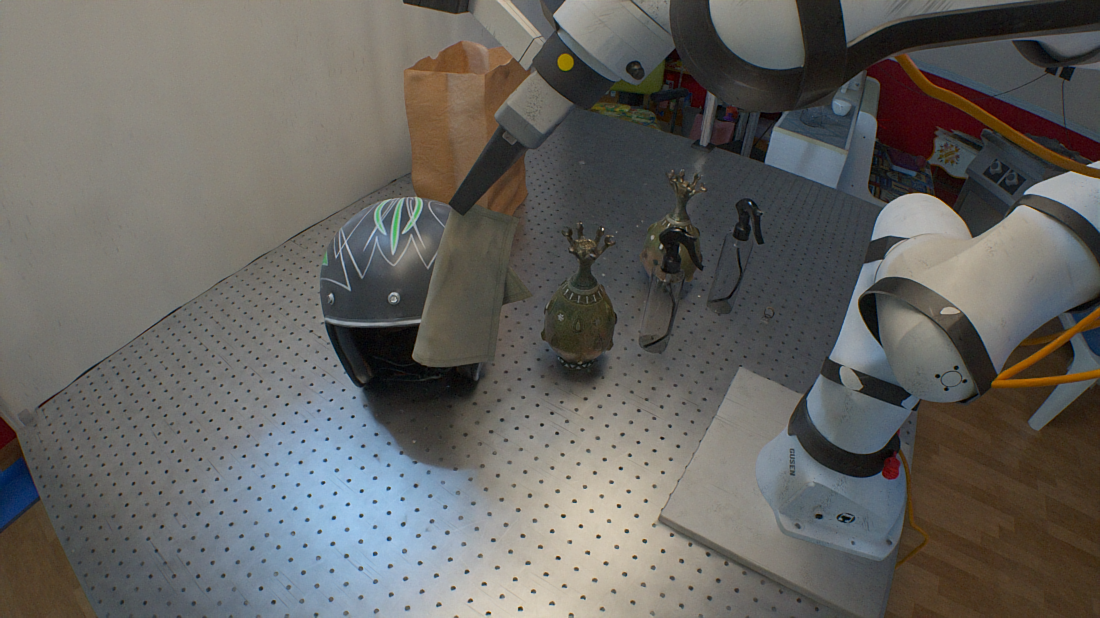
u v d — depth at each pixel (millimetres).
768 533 573
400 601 519
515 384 766
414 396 742
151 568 505
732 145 3023
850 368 471
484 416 720
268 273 953
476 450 677
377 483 631
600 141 1461
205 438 660
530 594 534
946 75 2706
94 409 675
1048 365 1991
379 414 714
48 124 543
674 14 231
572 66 338
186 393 718
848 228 1165
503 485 639
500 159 405
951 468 1578
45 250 605
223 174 849
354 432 688
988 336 299
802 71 204
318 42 890
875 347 466
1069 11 150
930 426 1729
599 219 1124
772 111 232
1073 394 1531
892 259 397
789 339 856
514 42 353
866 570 528
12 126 497
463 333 544
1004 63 2430
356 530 580
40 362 649
